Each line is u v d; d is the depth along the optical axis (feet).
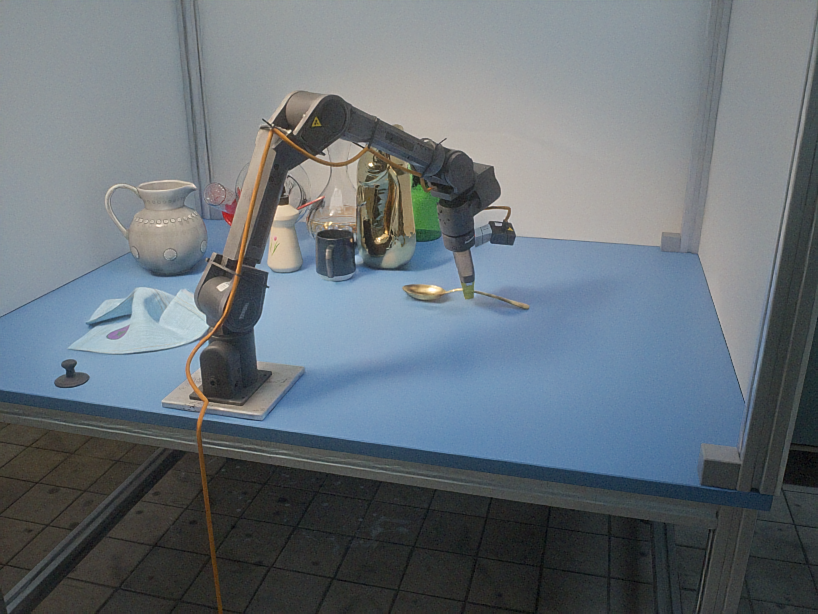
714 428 3.230
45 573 4.762
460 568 5.881
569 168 5.678
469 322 4.329
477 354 3.929
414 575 5.808
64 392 3.534
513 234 4.290
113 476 7.036
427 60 5.658
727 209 4.410
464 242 4.257
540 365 3.807
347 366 3.797
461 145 5.821
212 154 6.372
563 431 3.211
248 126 6.202
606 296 4.720
